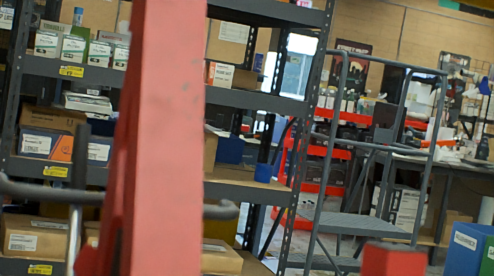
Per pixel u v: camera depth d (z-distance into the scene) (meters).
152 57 1.084
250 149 5.245
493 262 4.754
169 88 1.076
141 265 0.965
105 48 2.939
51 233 2.959
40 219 3.138
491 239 4.803
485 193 7.595
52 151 2.918
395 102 11.212
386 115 6.665
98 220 3.506
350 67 11.709
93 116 4.976
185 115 1.069
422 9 11.992
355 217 3.753
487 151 10.722
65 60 2.893
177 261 0.985
